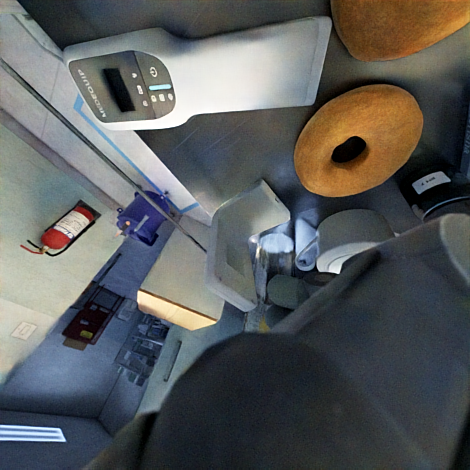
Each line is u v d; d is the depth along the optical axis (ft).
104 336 16.098
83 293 15.468
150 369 14.556
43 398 12.594
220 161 0.795
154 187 4.946
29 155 4.519
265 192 0.776
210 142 0.742
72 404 13.624
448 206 0.483
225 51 0.389
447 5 0.318
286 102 0.431
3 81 3.774
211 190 0.934
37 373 12.632
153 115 0.540
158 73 0.453
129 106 0.546
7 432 9.372
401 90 0.442
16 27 2.978
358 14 0.354
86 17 0.551
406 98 0.436
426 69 0.451
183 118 0.540
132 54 0.441
